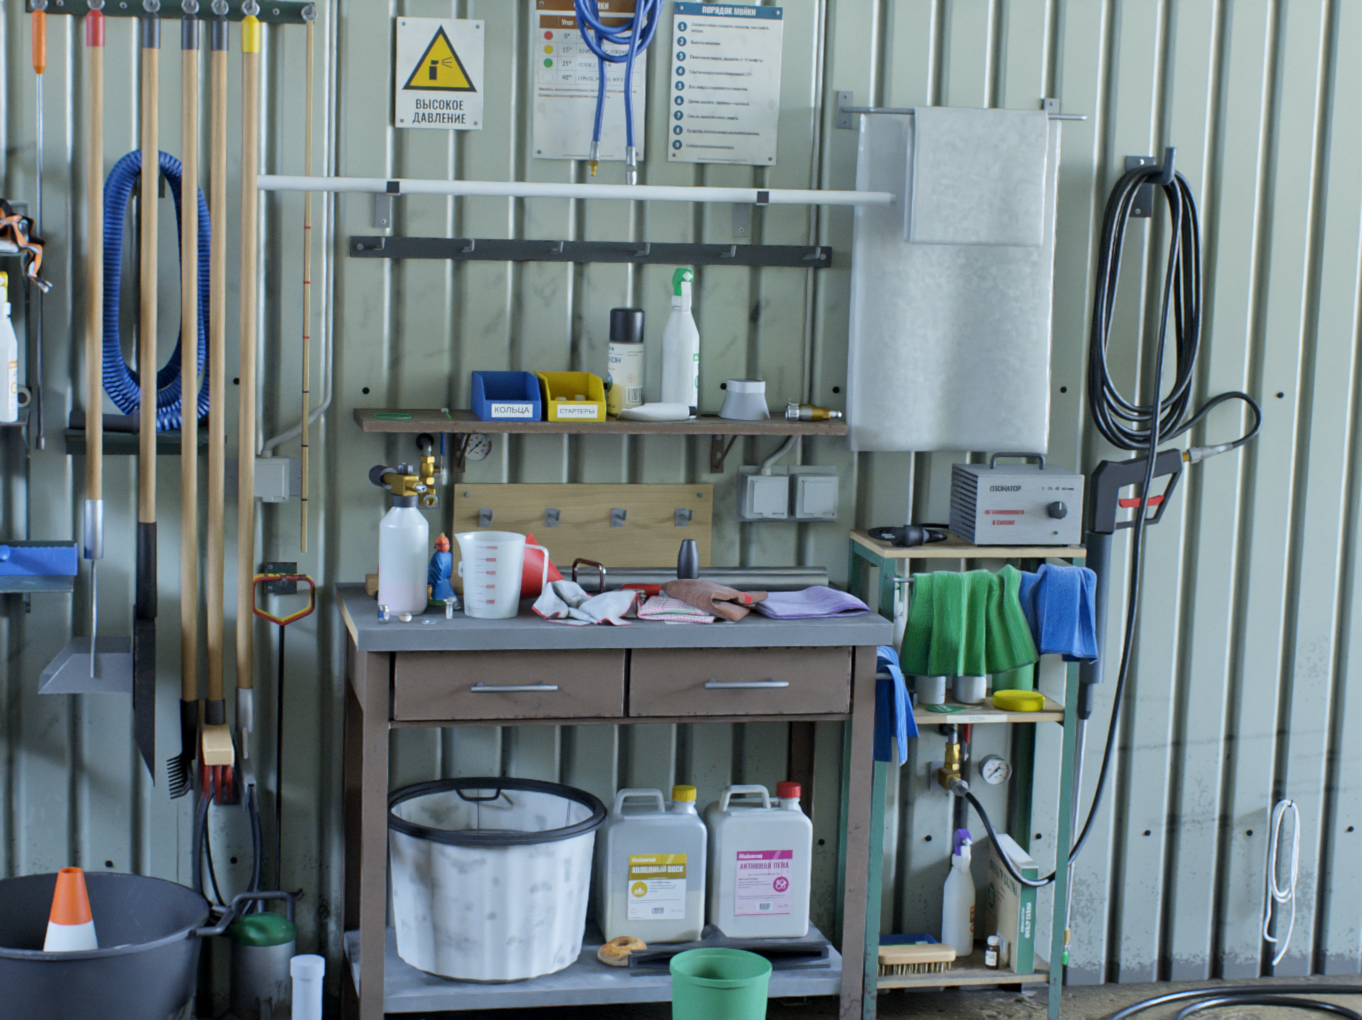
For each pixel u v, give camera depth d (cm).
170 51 475.5
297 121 482.3
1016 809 534.6
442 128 487.8
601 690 466.7
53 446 481.8
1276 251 527.4
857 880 483.5
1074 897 539.5
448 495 500.0
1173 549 532.4
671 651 468.3
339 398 491.9
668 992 479.3
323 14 480.4
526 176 493.4
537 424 479.8
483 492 498.3
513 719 465.3
